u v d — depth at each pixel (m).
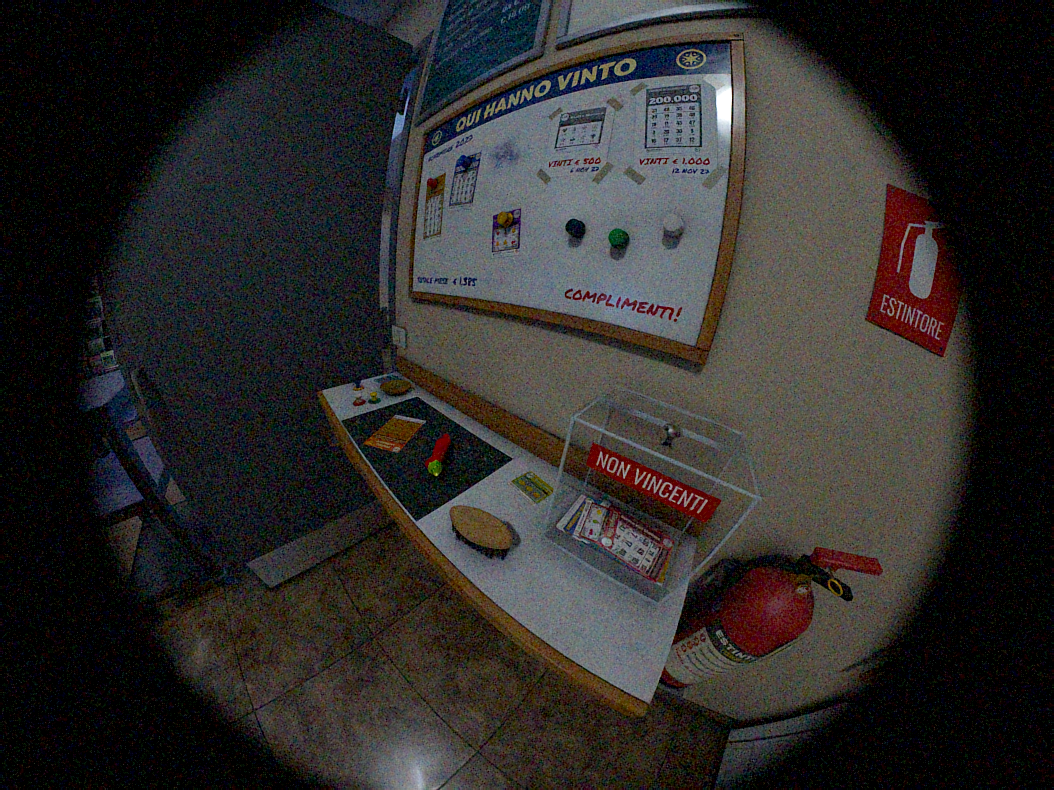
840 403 0.207
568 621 0.252
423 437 0.584
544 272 0.442
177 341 0.326
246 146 0.273
